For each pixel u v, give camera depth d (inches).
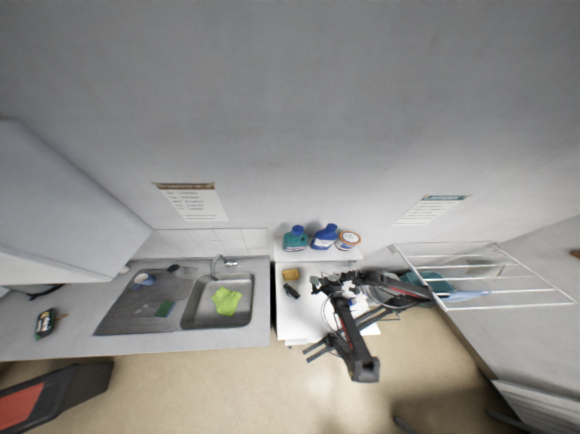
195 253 43.50
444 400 46.23
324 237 29.48
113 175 21.20
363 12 10.83
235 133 17.25
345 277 33.34
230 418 42.61
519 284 43.50
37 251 16.29
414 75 13.75
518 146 20.03
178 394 45.67
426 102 15.51
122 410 43.14
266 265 45.86
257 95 14.48
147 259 45.08
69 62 12.24
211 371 49.58
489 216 34.06
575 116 17.22
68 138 16.97
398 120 16.81
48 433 39.98
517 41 12.28
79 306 36.01
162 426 41.29
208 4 10.30
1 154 14.19
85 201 20.54
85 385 40.79
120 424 41.35
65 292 38.34
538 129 18.27
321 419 42.91
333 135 17.88
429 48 12.41
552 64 13.51
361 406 44.90
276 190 24.82
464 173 23.46
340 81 13.88
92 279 22.23
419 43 12.16
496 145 19.78
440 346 56.21
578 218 35.01
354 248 35.22
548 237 38.84
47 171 17.09
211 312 40.54
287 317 37.22
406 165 21.80
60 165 18.15
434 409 44.85
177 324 33.77
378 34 11.69
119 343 31.06
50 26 10.78
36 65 12.30
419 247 47.40
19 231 15.14
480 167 22.63
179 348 30.72
